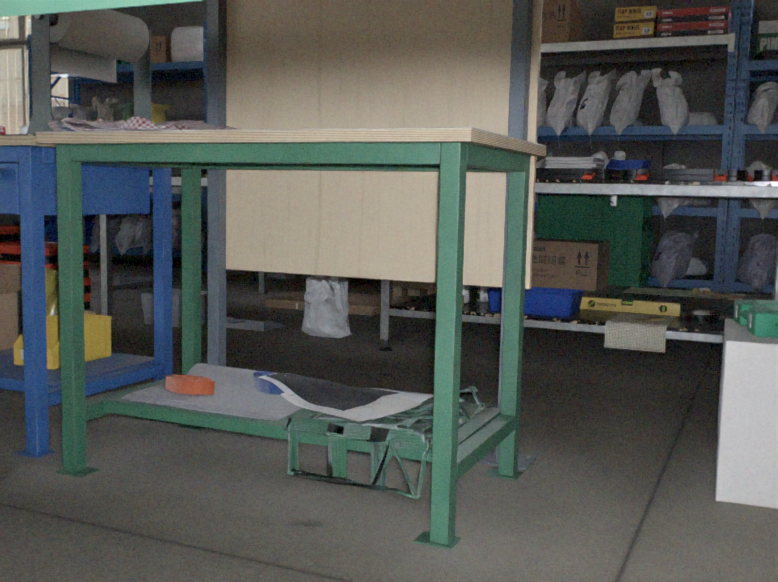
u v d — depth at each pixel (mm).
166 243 2591
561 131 5947
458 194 1603
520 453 2305
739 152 5850
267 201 2443
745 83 5512
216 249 2480
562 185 3320
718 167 6273
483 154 1718
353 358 3582
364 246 2333
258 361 3474
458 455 1750
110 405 2121
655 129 5759
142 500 1894
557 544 1704
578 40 6201
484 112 2164
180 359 3479
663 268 5752
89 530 1722
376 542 1694
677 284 5794
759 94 5471
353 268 2353
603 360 3662
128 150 1902
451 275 1623
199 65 7165
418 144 1626
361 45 2282
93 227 7705
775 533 1786
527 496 1974
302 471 1902
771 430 1915
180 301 4253
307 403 2112
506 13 2118
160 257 2588
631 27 5775
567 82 5907
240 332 4177
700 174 3198
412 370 3364
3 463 2126
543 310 3537
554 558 1638
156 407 2065
